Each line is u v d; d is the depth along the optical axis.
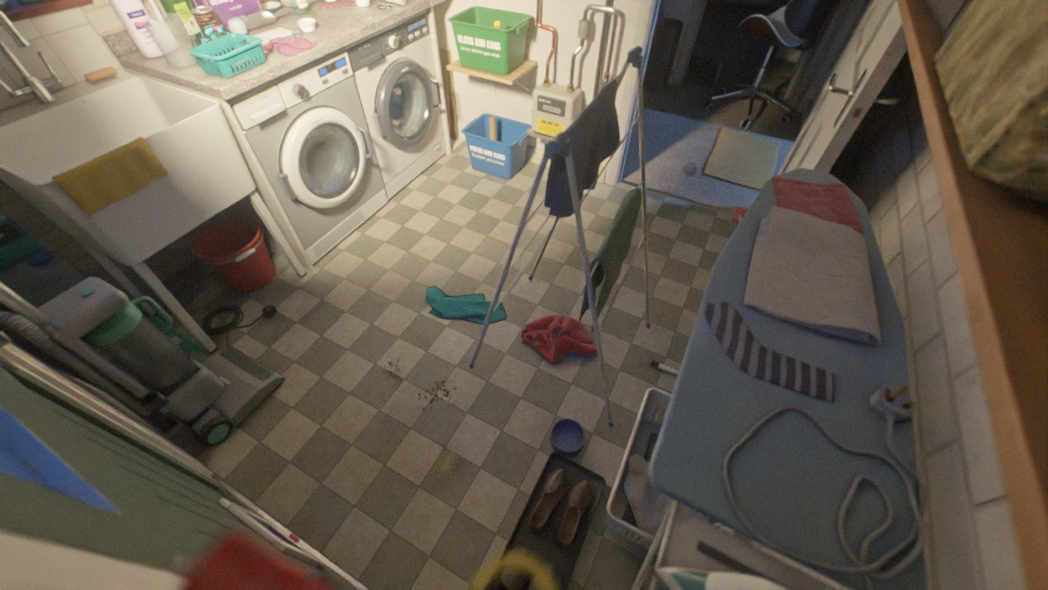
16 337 1.040
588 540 1.327
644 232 1.527
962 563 0.546
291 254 1.956
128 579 0.249
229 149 1.513
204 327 1.844
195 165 1.431
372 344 1.810
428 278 2.066
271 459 1.488
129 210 1.311
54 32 1.433
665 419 0.676
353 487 1.428
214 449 1.510
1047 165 0.334
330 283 2.042
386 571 1.270
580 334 1.788
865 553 0.545
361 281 2.051
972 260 0.317
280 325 1.874
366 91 2.022
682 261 2.152
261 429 1.560
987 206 0.357
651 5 1.864
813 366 0.732
